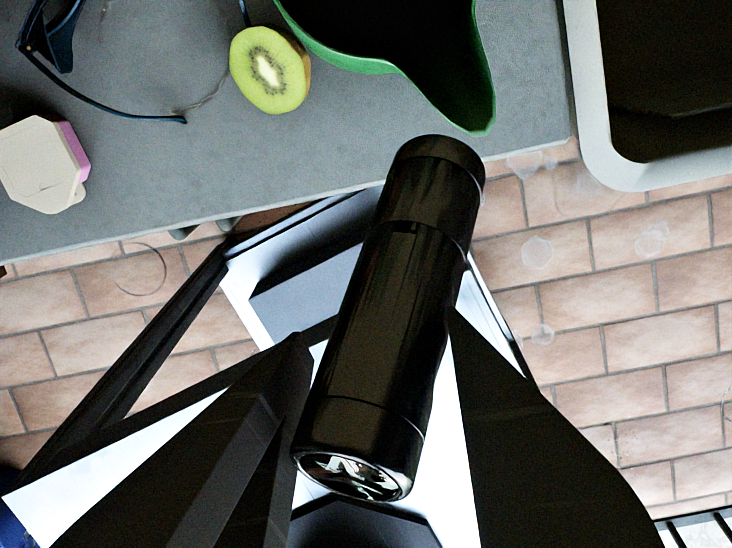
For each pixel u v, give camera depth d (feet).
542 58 1.551
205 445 0.359
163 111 1.612
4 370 5.142
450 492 1.969
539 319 4.898
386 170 1.638
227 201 1.673
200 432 0.371
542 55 1.550
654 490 5.297
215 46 1.564
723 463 5.208
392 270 0.444
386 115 1.599
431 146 0.516
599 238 4.702
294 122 1.610
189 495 0.324
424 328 0.425
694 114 1.884
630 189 1.833
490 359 0.362
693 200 4.605
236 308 4.445
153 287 4.906
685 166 1.810
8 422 5.278
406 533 1.980
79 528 0.319
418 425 0.398
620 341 4.927
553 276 4.793
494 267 4.786
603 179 1.827
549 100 1.579
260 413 0.393
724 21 2.473
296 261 4.297
